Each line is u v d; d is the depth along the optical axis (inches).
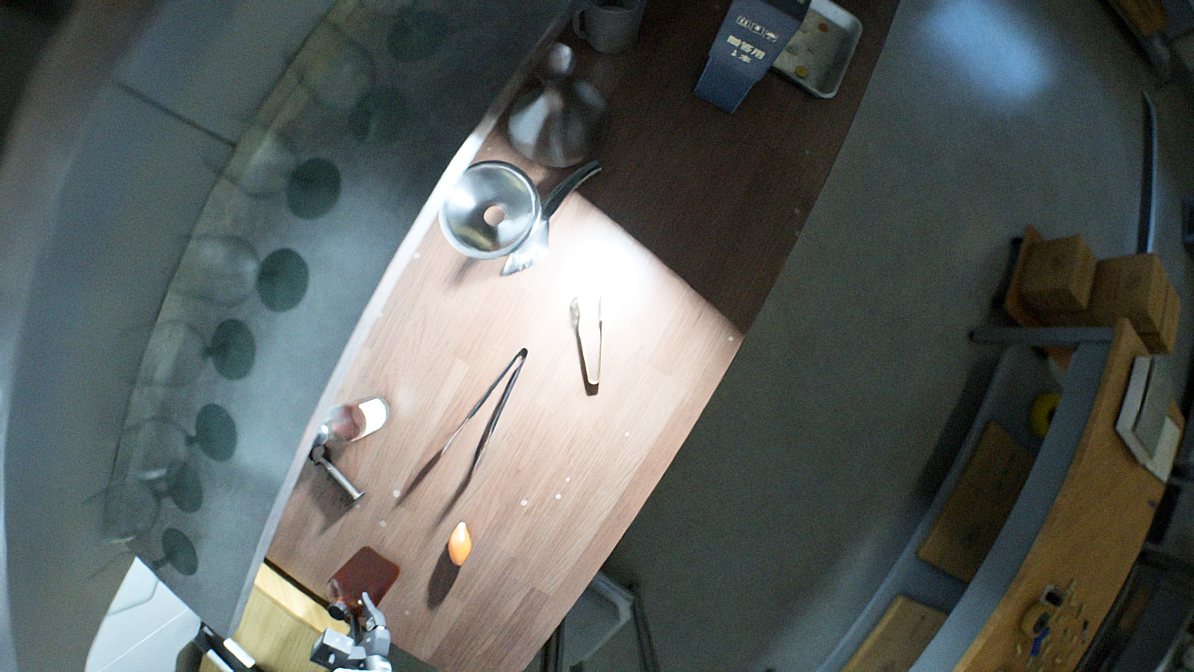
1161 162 72.62
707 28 35.43
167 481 18.36
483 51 18.64
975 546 60.73
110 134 10.85
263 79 16.62
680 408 34.99
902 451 71.61
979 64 72.71
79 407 13.93
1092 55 72.99
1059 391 62.19
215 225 18.54
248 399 18.43
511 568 34.81
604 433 34.97
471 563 34.81
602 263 35.14
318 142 18.59
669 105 35.32
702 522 71.49
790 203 35.21
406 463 34.93
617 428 34.97
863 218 72.18
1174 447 37.03
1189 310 71.97
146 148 12.75
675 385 35.01
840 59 34.85
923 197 72.25
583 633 61.44
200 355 18.45
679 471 71.61
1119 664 59.67
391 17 18.67
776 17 22.44
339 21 18.45
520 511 34.88
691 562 71.39
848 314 71.95
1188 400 71.56
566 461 34.94
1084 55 72.97
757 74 28.49
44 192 4.09
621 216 35.19
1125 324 37.50
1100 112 72.72
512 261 31.85
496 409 34.99
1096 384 40.23
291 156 18.58
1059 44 72.95
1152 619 57.21
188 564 18.30
